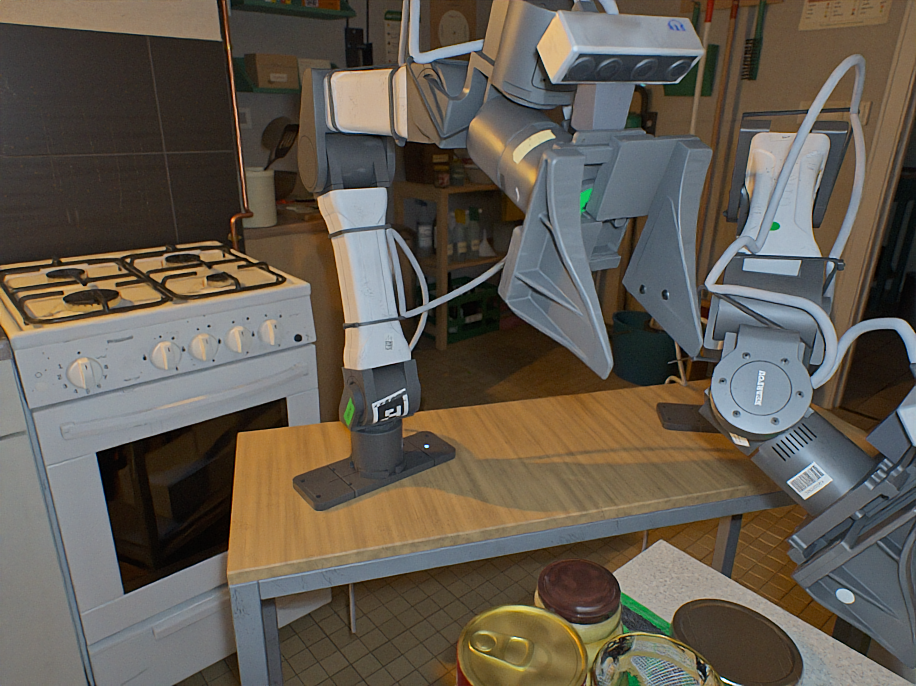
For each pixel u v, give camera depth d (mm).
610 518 742
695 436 899
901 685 527
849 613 440
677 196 382
